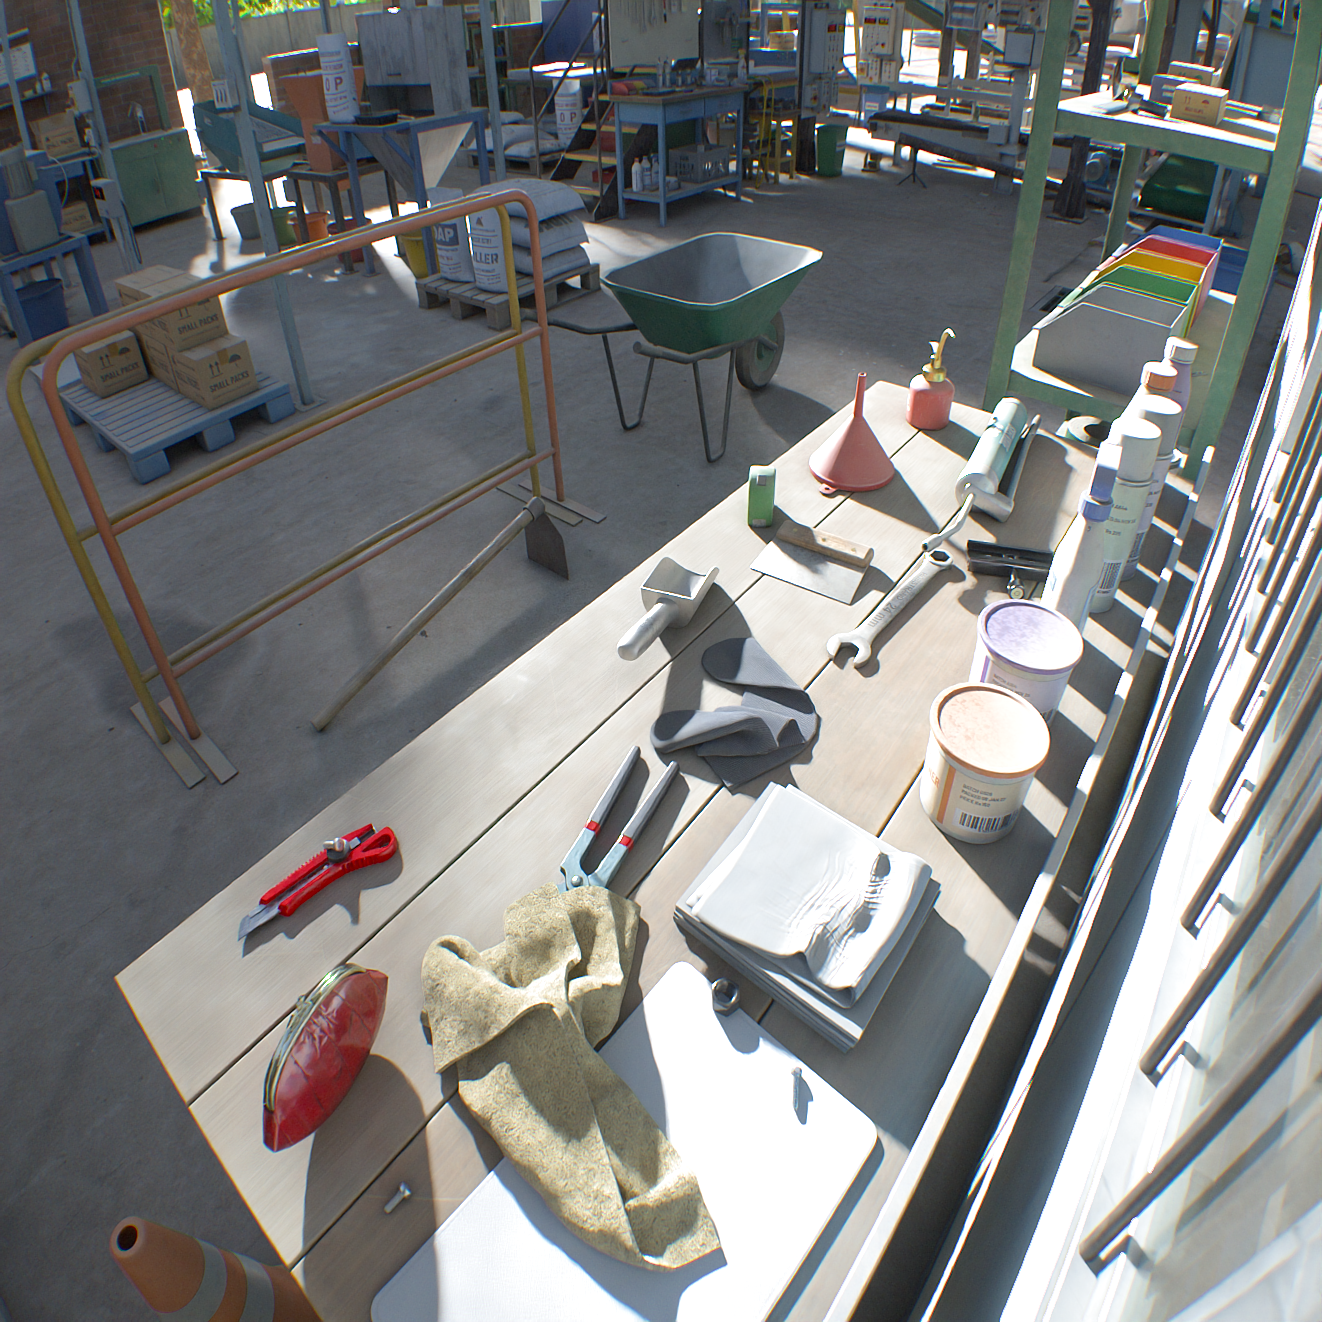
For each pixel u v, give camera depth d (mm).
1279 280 5337
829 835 699
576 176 8033
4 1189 1239
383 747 2092
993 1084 1412
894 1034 601
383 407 3746
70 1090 1400
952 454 1306
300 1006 514
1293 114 959
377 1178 530
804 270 3159
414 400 3794
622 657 874
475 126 4913
